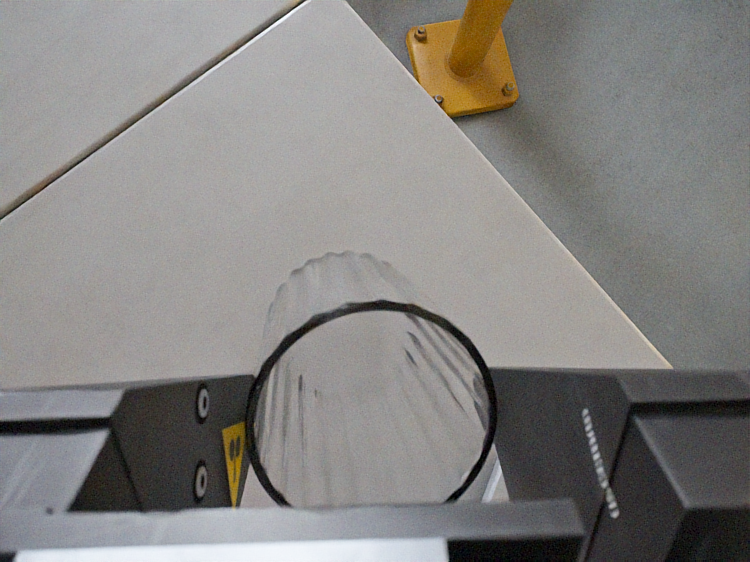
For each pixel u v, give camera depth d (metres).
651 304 1.248
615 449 0.074
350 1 1.313
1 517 0.054
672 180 1.298
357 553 0.050
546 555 0.053
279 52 0.311
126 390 0.073
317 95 0.309
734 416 0.069
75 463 0.064
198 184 0.297
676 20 1.364
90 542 0.051
